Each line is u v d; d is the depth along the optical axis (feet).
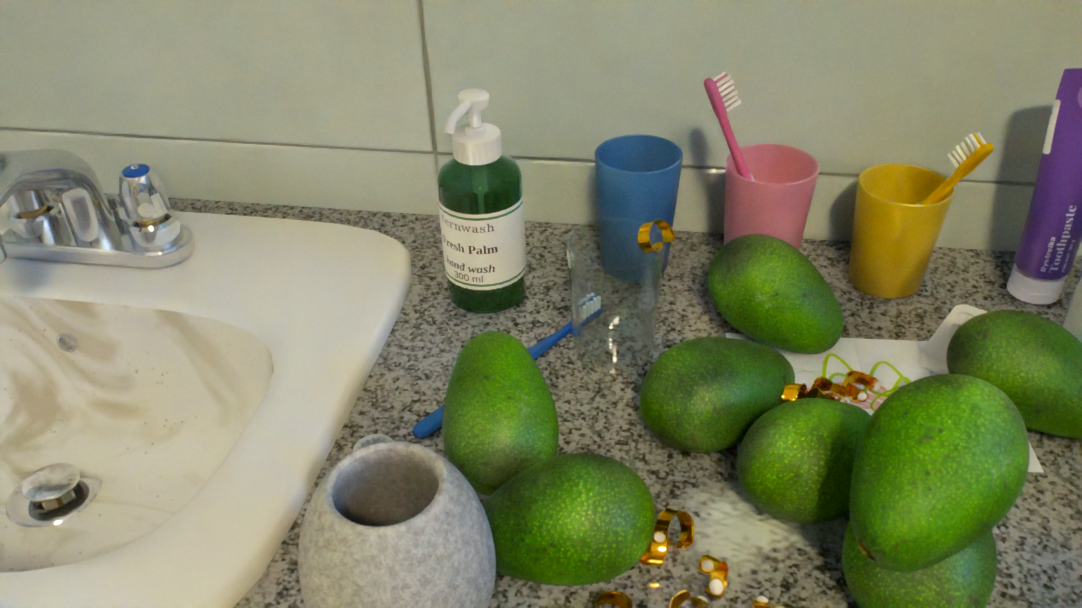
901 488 1.313
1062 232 2.155
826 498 1.586
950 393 1.363
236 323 2.226
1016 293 2.288
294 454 1.844
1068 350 1.809
